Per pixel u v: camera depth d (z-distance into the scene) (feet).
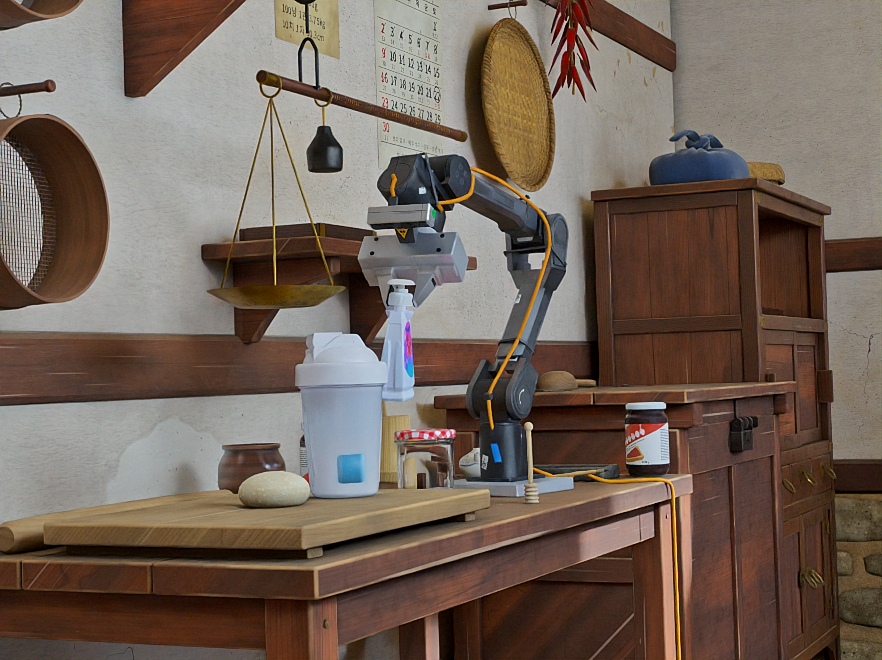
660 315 12.577
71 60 7.051
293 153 8.785
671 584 8.610
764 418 11.324
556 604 9.768
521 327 7.887
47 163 6.392
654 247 12.605
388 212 7.042
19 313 6.667
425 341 10.128
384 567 5.366
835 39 14.925
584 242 13.016
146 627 5.415
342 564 5.103
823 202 14.953
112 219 7.272
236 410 8.153
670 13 15.610
